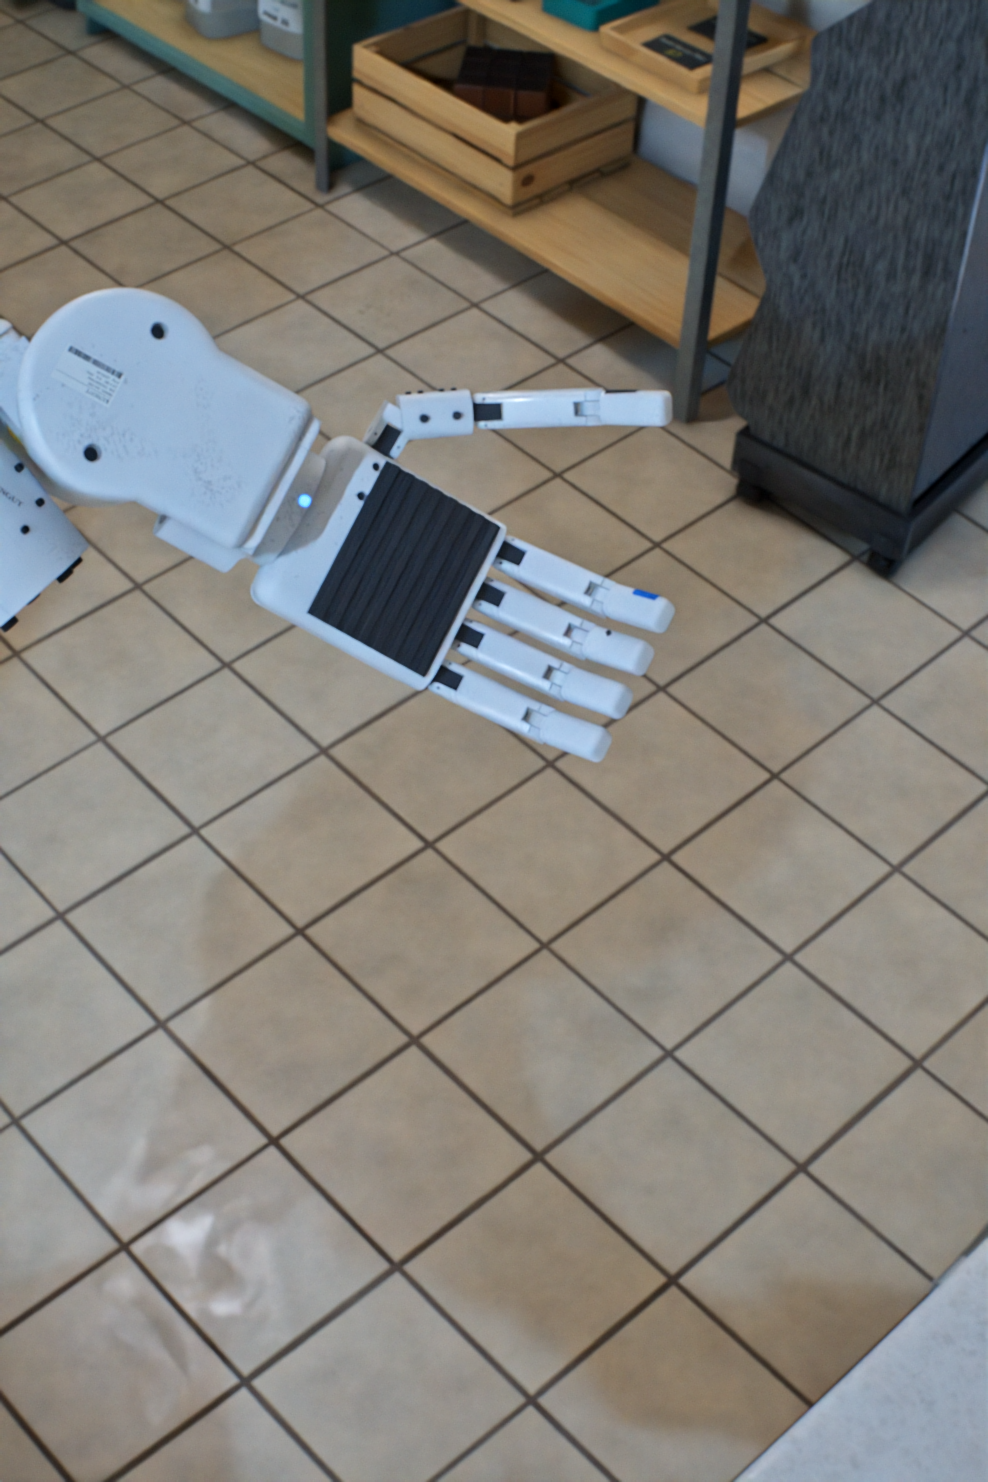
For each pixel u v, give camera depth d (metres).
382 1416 1.869
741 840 2.406
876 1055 2.193
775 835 2.413
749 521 2.821
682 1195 2.059
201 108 3.597
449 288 3.200
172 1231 2.000
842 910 2.338
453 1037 2.188
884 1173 2.086
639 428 2.961
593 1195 2.056
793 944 2.299
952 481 2.726
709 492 2.862
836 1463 0.923
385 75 3.150
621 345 3.107
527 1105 2.130
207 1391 1.877
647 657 0.810
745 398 2.746
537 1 2.840
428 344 3.086
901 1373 0.958
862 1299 1.978
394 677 0.832
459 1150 2.087
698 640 2.645
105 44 3.779
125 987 2.214
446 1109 2.123
